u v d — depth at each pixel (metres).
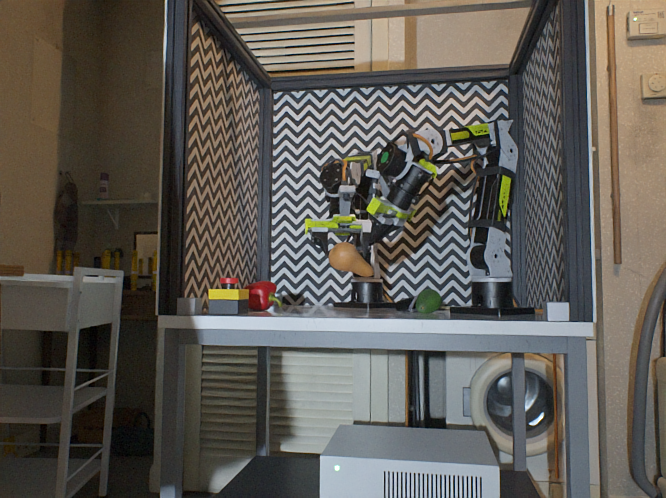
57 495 1.445
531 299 1.548
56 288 1.460
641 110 1.827
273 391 1.975
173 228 1.122
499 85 1.718
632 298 1.790
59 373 2.660
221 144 1.466
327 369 1.943
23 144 2.430
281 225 1.801
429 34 2.726
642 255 1.794
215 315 1.117
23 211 2.428
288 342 1.076
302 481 1.488
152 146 2.932
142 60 2.978
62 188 2.689
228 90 1.521
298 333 1.074
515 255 1.635
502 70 1.690
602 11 1.871
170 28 1.156
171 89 1.147
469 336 1.021
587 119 1.006
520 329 0.998
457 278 1.697
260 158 1.788
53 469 1.739
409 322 1.031
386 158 1.131
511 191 1.651
